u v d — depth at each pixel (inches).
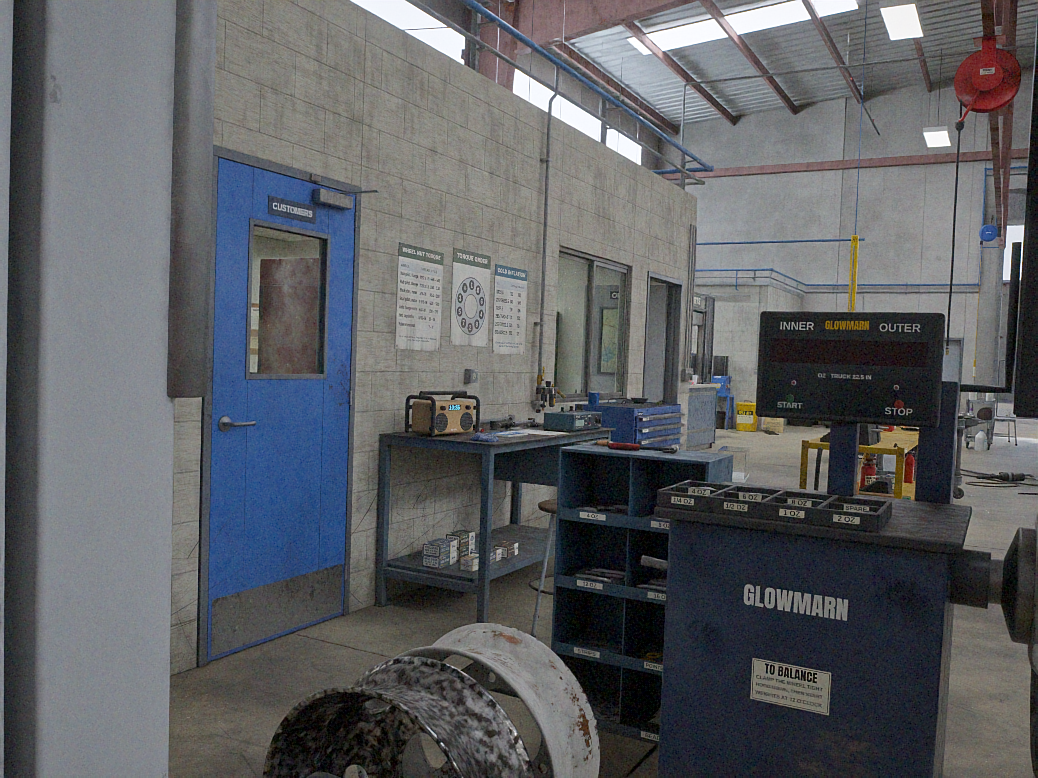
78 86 6.35
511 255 224.73
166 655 7.31
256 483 151.83
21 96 6.29
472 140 205.93
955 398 104.19
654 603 132.56
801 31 657.72
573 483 130.74
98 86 6.49
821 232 823.63
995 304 755.44
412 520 193.25
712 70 732.86
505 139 219.00
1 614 6.11
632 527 121.66
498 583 203.92
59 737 6.49
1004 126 432.17
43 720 6.38
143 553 7.06
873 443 181.05
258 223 148.74
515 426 213.49
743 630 92.27
